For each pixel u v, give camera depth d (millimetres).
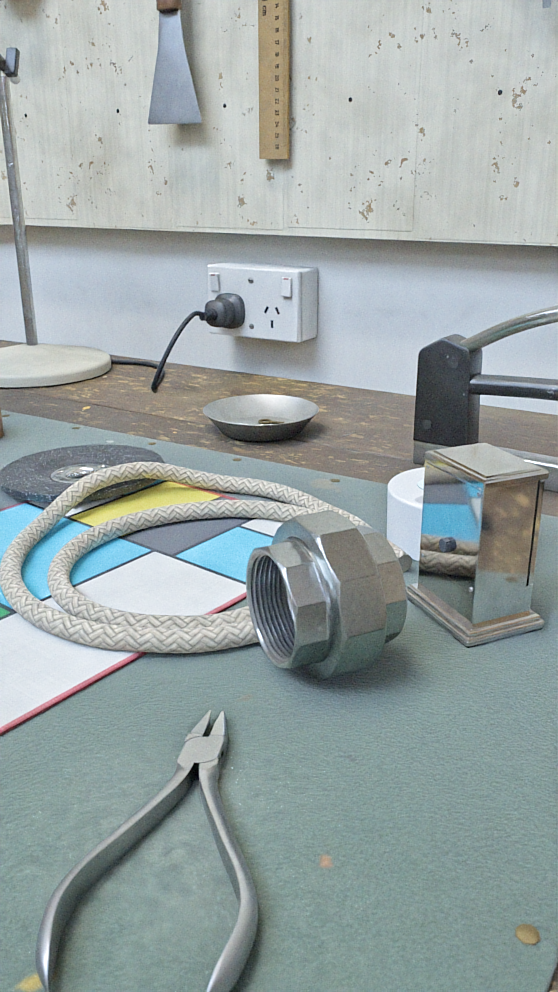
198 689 360
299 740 327
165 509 520
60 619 391
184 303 997
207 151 876
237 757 318
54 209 1008
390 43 747
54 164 987
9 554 457
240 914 236
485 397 841
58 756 319
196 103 839
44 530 499
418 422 635
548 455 670
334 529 346
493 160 733
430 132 753
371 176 794
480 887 260
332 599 335
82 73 927
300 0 777
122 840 269
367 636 337
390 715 342
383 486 593
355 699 353
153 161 915
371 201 801
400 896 257
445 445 629
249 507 528
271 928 246
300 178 832
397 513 482
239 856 259
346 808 292
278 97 807
